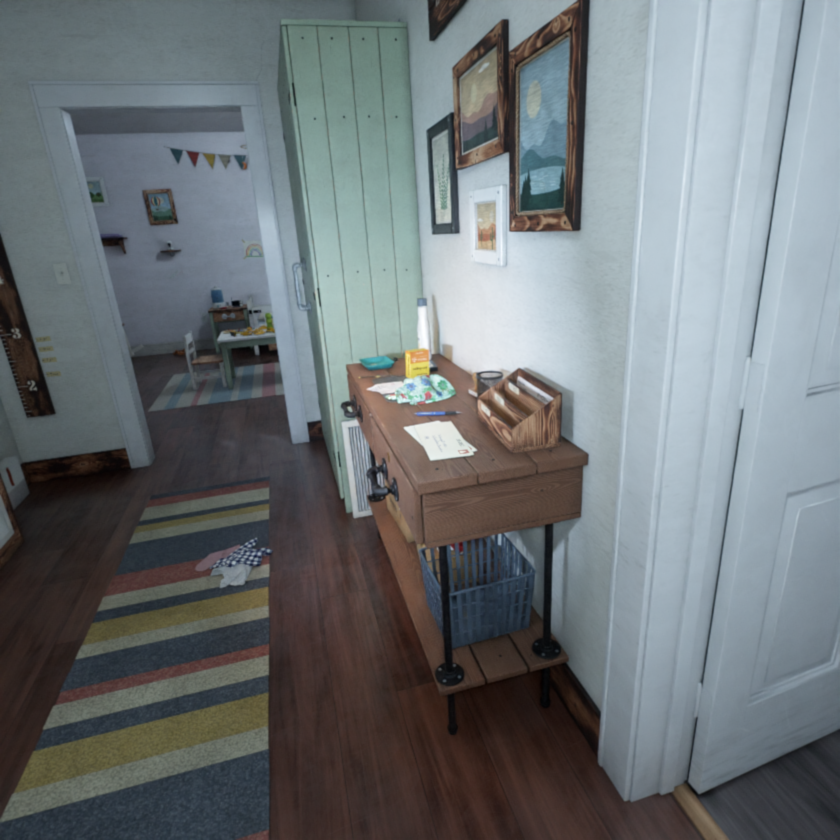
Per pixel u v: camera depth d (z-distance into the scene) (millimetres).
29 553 2537
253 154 3073
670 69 824
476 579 1791
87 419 3294
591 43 1024
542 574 1611
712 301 908
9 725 1615
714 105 800
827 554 1171
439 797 1332
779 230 874
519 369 1480
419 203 2316
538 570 1636
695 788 1298
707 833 1214
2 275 2935
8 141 2778
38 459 3291
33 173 2847
